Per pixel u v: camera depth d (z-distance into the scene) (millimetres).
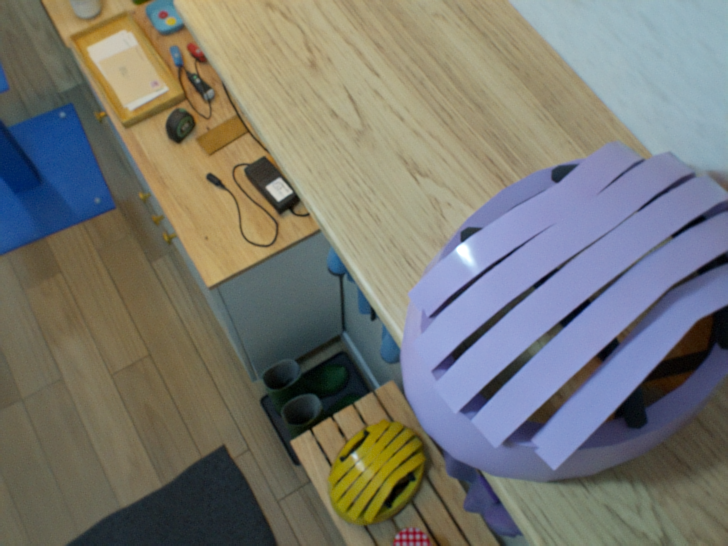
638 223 428
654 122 581
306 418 2215
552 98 627
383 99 628
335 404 2287
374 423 1850
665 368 506
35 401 2352
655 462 494
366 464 1685
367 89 633
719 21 475
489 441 443
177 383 2374
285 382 2216
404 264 559
